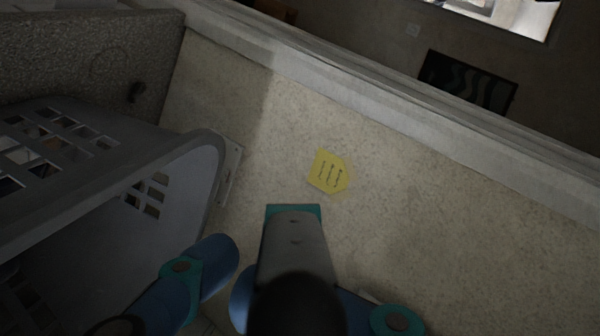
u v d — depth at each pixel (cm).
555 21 192.7
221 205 70.2
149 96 72.0
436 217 55.6
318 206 9.0
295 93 65.1
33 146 39.7
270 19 73.6
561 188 48.0
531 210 50.6
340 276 61.6
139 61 66.1
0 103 46.5
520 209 51.1
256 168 68.3
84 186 32.7
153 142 44.5
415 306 56.7
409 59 219.3
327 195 62.6
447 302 54.9
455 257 54.5
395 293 58.0
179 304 9.6
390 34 224.0
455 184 54.5
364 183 60.0
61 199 30.7
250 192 68.8
